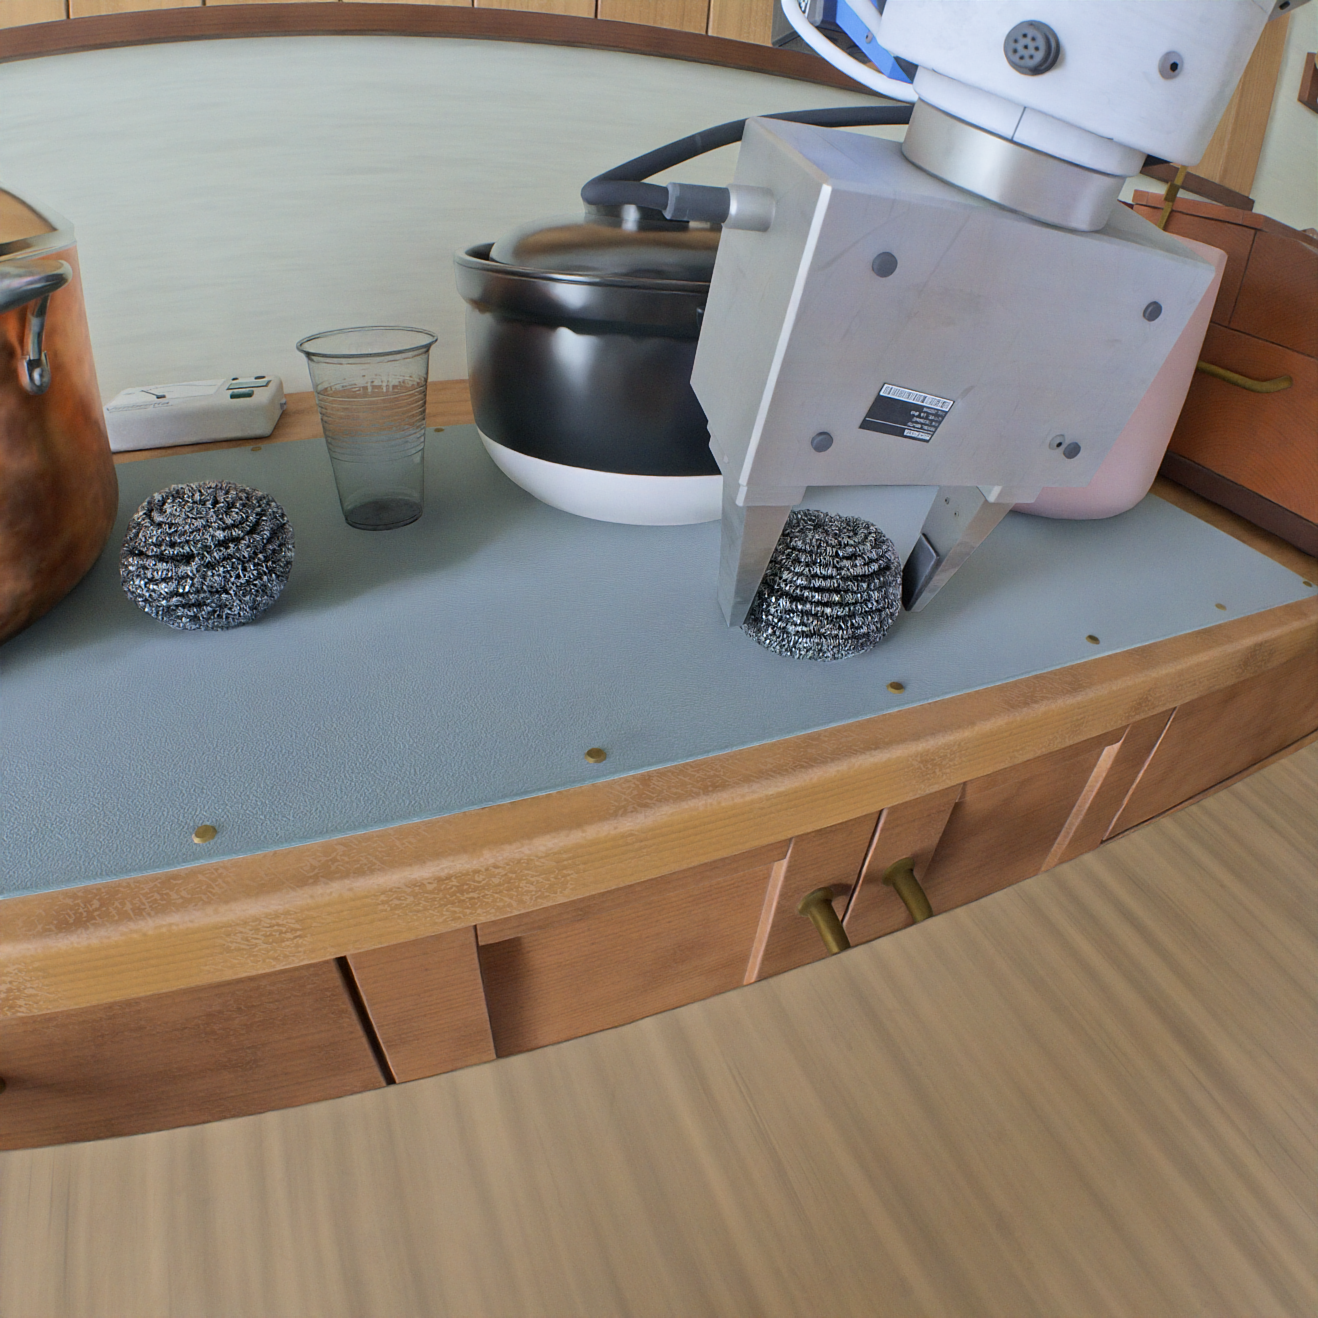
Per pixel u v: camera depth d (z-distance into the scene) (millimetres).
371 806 228
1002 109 146
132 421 463
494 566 363
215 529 273
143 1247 156
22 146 413
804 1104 219
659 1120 212
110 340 519
